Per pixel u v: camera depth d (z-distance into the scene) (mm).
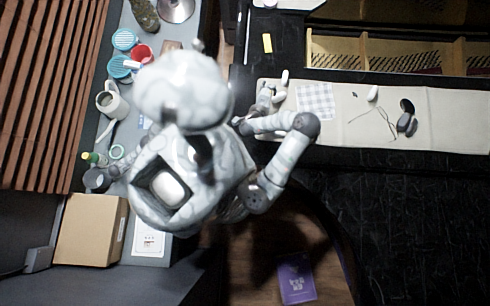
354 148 1018
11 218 904
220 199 694
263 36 1196
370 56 1281
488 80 1086
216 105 424
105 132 1221
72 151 1104
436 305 915
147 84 417
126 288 858
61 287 833
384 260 947
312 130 656
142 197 696
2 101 791
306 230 1946
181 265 1262
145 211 668
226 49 2285
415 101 1062
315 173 1018
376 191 1004
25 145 885
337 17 1182
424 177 1016
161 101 412
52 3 964
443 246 959
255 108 855
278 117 724
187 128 433
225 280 1866
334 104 1053
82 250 1074
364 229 972
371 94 1021
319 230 1946
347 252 1089
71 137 1094
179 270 1156
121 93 1382
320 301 1837
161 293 830
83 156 1150
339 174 1018
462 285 930
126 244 1212
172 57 425
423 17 1131
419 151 1016
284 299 1799
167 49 1357
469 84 1082
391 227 974
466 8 1037
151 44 1449
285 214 1971
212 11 2373
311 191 1003
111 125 1269
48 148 981
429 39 1293
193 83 410
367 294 1003
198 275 1089
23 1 853
